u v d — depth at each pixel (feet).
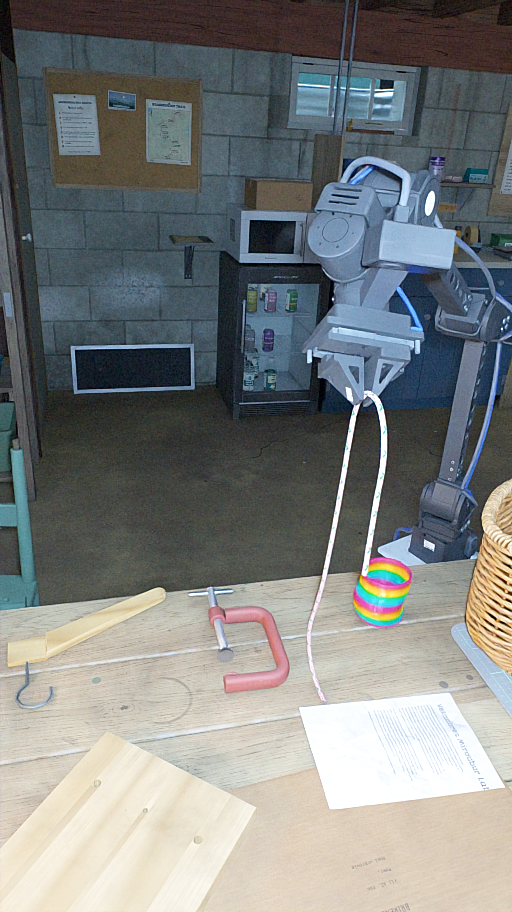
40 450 10.470
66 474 10.070
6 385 8.599
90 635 3.099
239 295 11.132
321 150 11.605
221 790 2.344
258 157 12.046
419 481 10.506
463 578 3.690
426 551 4.426
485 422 3.783
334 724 2.726
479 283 12.178
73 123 11.052
